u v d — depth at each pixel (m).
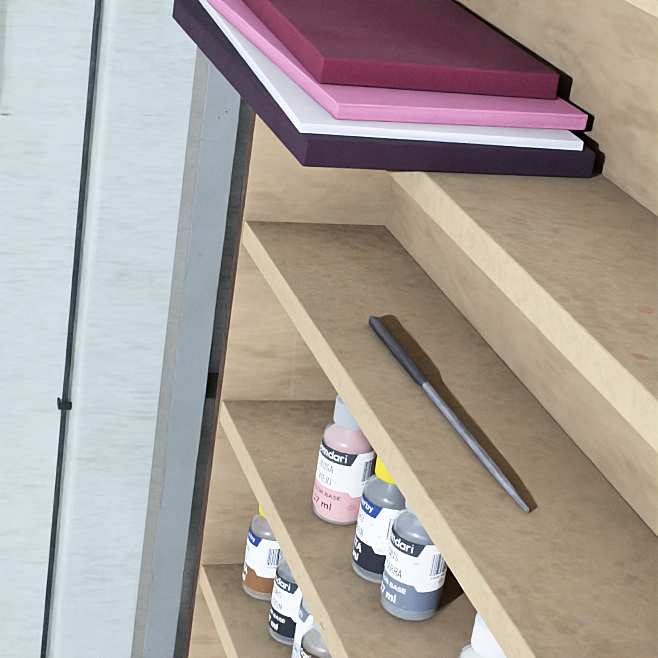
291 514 0.719
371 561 0.670
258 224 0.778
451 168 0.555
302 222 0.790
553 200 0.544
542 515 0.543
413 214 0.766
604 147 0.582
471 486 0.555
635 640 0.478
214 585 0.839
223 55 0.634
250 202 0.778
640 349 0.428
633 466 0.558
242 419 0.801
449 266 0.722
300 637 0.766
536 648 0.467
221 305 1.761
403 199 0.779
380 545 0.666
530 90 0.592
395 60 0.576
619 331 0.438
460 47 0.612
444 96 0.578
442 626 0.652
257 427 0.795
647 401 0.402
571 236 0.510
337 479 0.706
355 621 0.646
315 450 0.781
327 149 0.538
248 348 0.811
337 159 0.541
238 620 0.812
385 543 0.666
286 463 0.764
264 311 0.805
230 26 0.662
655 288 0.475
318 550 0.694
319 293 0.704
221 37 0.655
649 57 0.551
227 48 0.639
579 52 0.602
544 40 0.631
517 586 0.498
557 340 0.451
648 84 0.552
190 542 1.877
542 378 0.628
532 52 0.641
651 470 0.546
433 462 0.568
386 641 0.636
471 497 0.548
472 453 0.579
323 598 0.659
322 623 0.653
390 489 0.662
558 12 0.619
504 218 0.517
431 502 0.541
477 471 0.567
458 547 0.518
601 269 0.484
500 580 0.500
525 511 0.544
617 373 0.417
